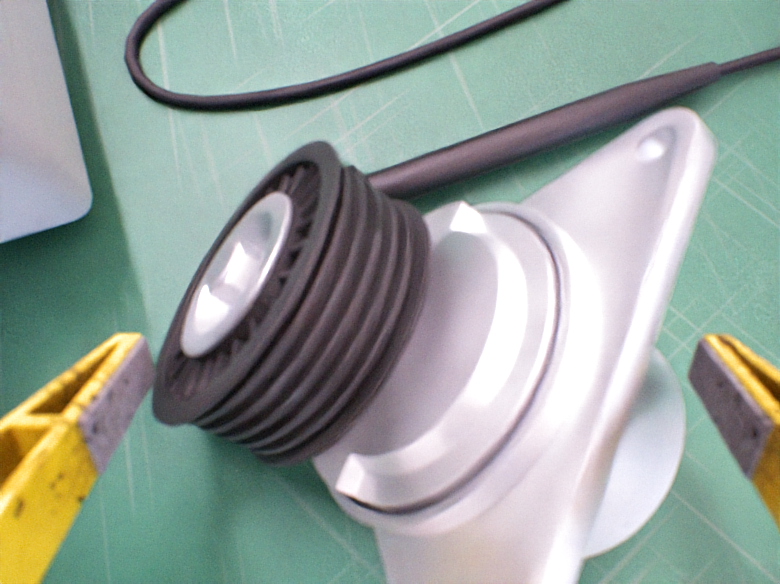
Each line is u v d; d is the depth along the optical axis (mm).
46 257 151
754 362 94
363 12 173
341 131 163
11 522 71
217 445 140
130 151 160
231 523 136
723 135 166
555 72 170
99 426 89
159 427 141
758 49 174
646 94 157
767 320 152
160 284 150
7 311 147
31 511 74
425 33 172
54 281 150
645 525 138
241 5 173
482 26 169
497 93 167
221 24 171
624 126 166
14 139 114
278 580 133
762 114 168
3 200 126
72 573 132
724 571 136
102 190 156
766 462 84
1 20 124
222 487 138
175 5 172
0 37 120
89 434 86
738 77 171
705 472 142
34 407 87
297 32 171
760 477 85
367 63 169
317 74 167
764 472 84
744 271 156
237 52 169
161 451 140
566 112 154
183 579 133
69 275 150
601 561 136
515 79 169
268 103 163
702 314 152
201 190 157
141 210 155
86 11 171
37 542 76
